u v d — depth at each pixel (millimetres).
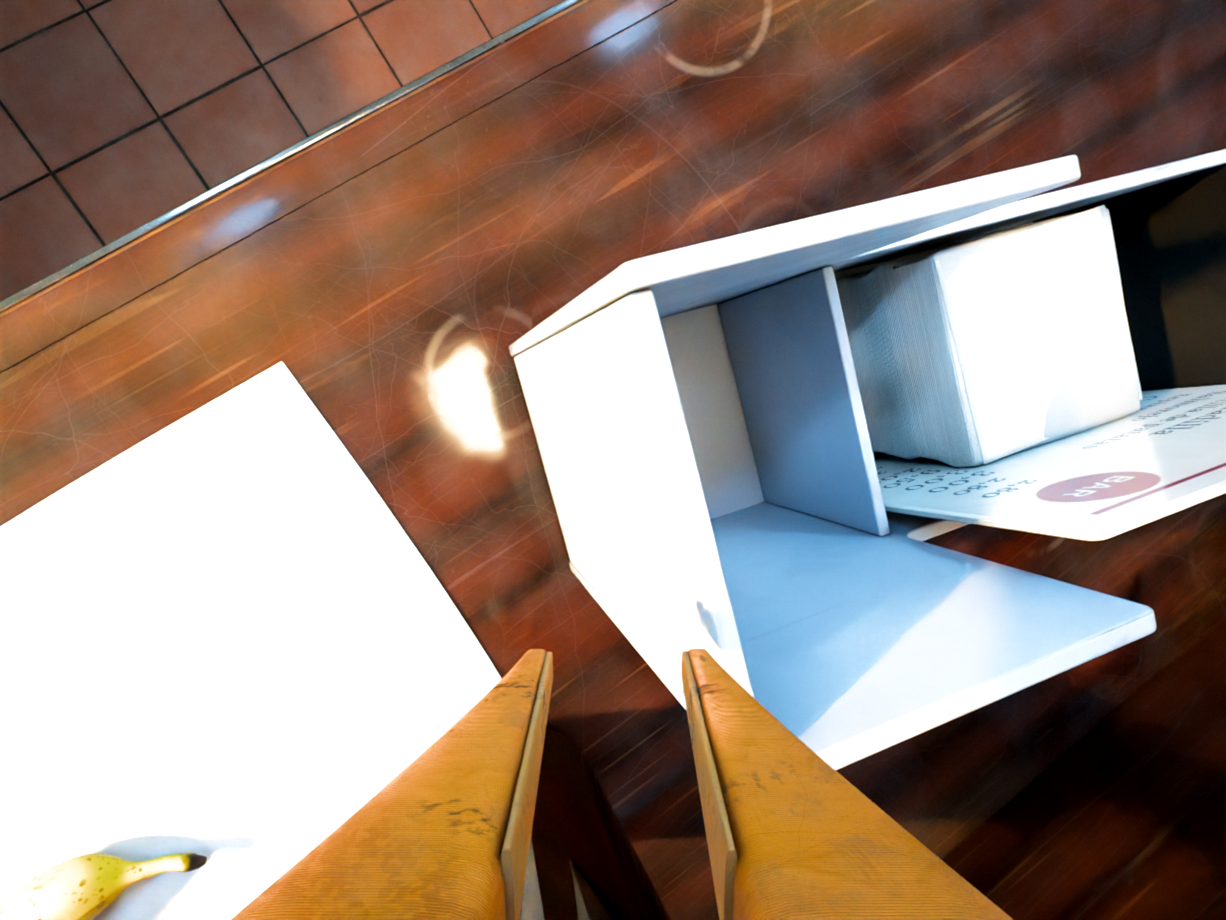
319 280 340
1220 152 314
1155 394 364
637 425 171
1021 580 221
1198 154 462
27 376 314
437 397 357
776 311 319
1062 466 277
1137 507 210
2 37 1170
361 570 353
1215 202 328
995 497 261
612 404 189
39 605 320
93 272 318
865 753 166
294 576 345
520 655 376
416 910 72
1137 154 450
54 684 324
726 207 387
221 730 341
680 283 164
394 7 1311
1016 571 228
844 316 370
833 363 287
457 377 359
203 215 326
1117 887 381
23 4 1174
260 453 338
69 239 1212
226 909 348
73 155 1206
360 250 344
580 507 291
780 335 322
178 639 334
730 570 299
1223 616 493
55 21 1186
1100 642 181
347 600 352
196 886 342
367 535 352
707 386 380
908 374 333
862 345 364
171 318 326
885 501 300
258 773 347
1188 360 360
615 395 183
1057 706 464
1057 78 432
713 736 105
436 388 356
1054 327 313
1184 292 352
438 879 76
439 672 365
